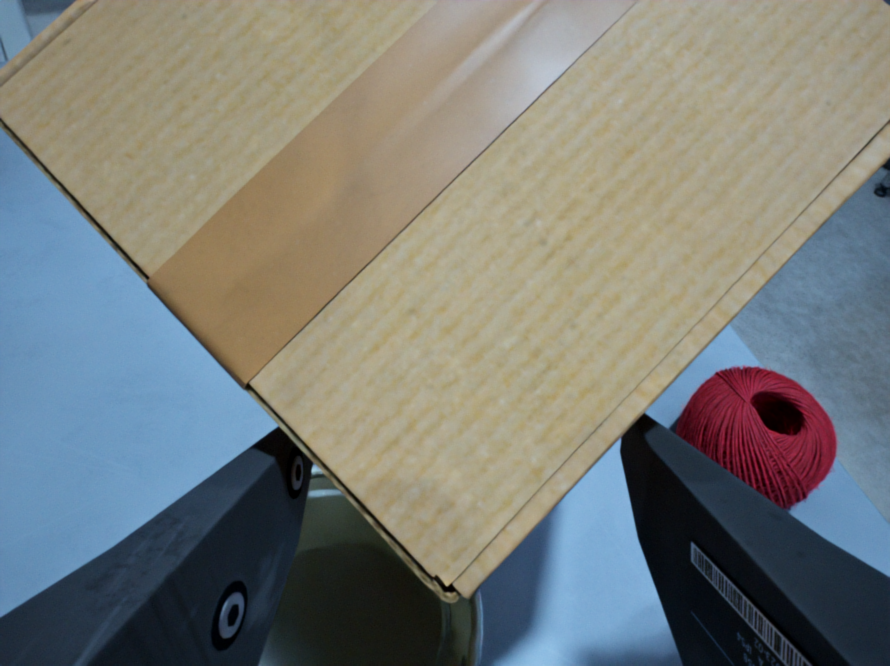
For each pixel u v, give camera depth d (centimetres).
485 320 7.7
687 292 7.7
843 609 5.3
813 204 7.8
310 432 7.6
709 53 8.0
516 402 7.6
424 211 7.9
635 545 27.3
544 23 8.2
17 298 34.3
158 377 31.4
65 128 8.3
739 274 7.6
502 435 7.5
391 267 7.8
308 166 8.0
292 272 7.8
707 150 7.9
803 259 166.9
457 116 8.0
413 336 7.7
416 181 7.9
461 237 7.9
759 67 8.0
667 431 8.8
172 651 6.3
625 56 8.1
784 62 8.0
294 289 7.8
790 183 7.8
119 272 36.4
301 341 7.8
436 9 8.2
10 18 97.3
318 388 7.7
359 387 7.7
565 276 7.7
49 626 5.5
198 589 6.7
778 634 5.6
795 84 7.9
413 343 7.7
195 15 8.4
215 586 7.0
